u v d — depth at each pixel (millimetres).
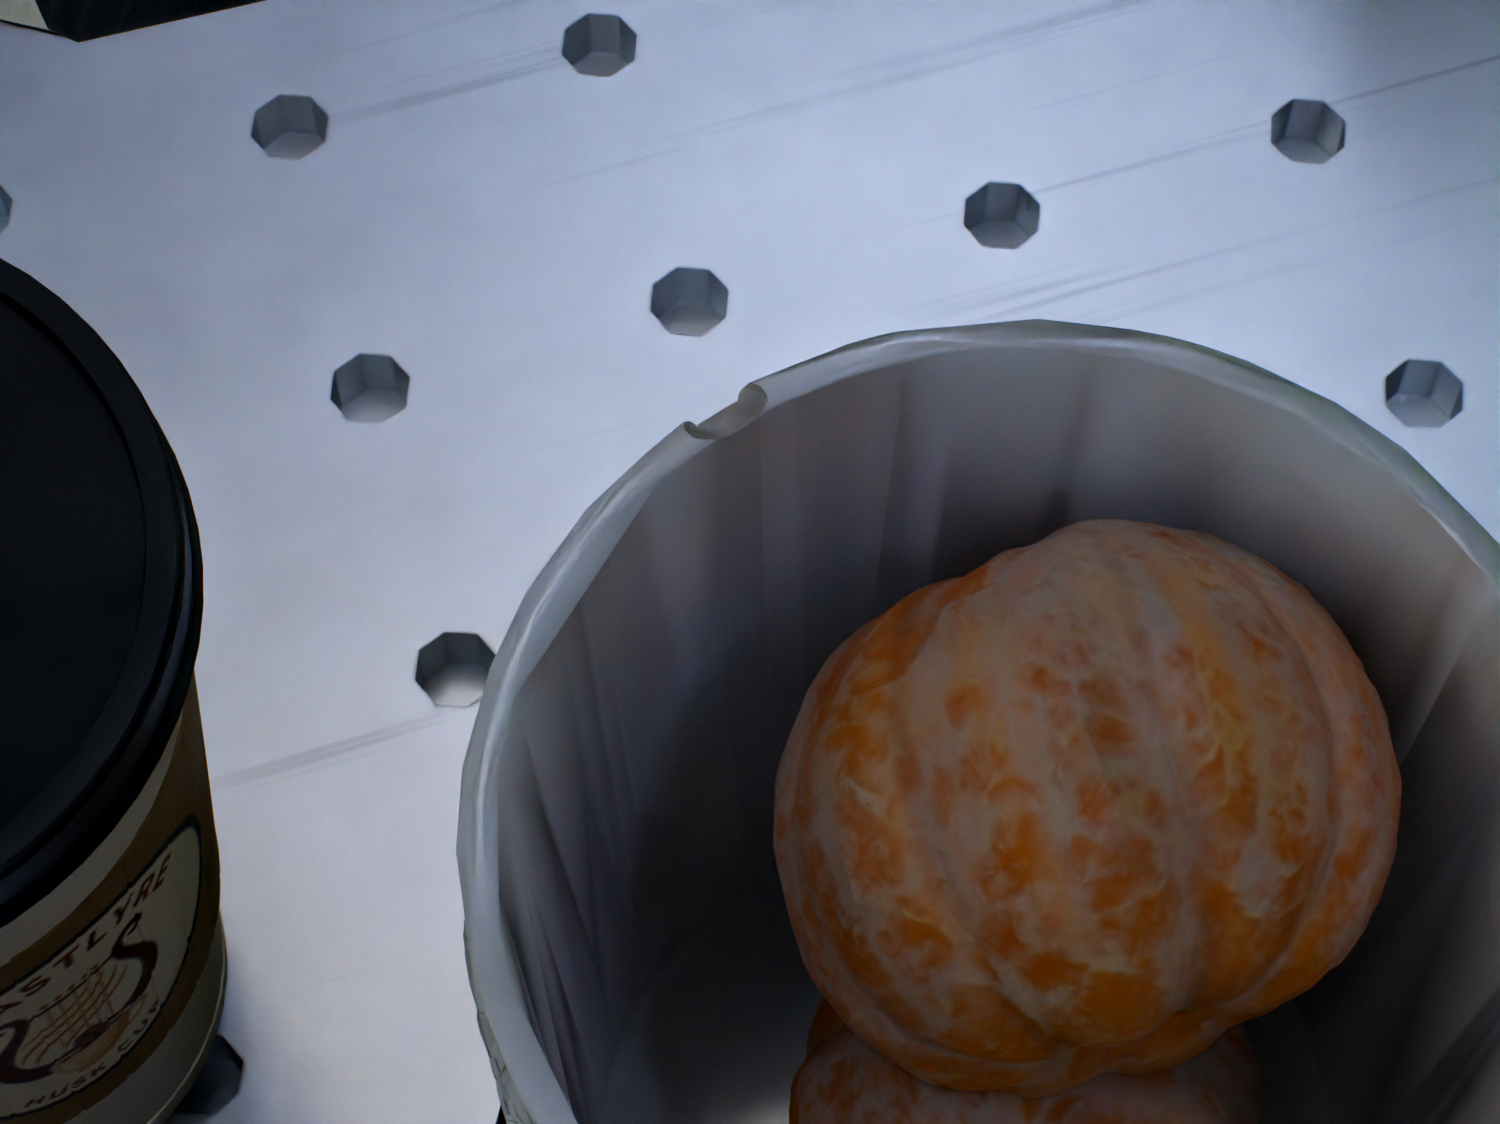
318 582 579
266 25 622
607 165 611
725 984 510
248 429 590
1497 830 411
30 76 618
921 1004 397
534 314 599
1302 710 395
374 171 610
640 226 606
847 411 408
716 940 511
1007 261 603
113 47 621
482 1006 372
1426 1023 449
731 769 475
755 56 620
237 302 600
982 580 405
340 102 616
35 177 610
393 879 558
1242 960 393
